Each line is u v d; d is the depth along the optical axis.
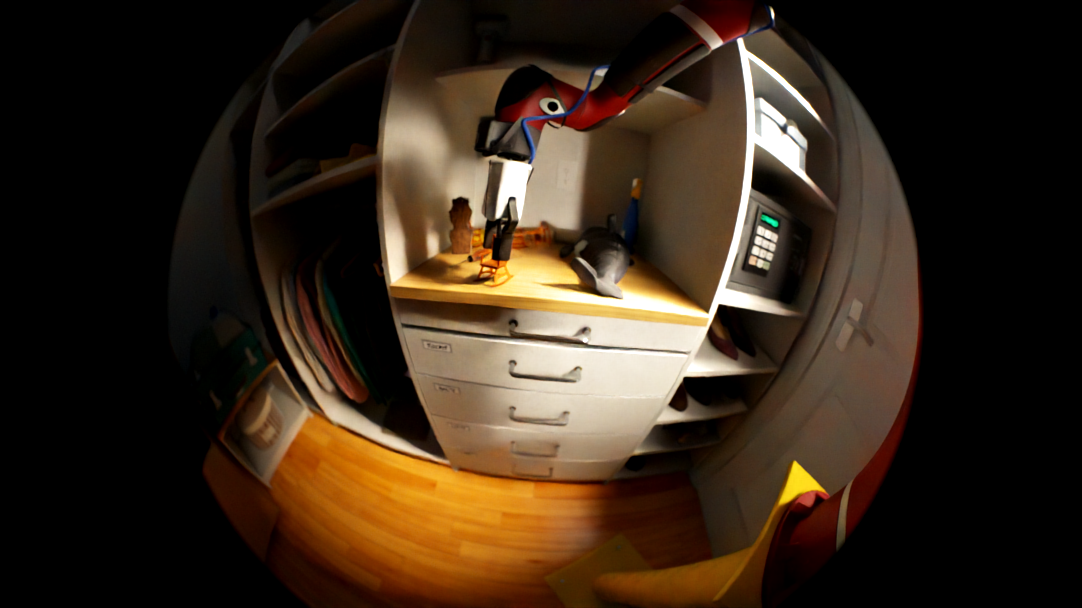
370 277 0.646
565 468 0.746
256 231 0.340
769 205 0.329
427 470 0.815
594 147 0.716
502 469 0.779
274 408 0.583
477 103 0.524
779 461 0.380
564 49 0.498
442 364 0.507
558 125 0.680
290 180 0.333
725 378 0.752
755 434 0.541
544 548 0.579
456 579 0.401
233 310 0.454
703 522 0.591
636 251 0.853
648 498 0.766
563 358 0.478
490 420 0.603
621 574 0.368
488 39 0.324
